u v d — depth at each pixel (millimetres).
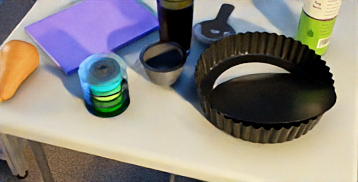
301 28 889
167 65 886
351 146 771
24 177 1581
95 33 946
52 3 1031
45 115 811
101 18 979
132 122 802
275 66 899
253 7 1026
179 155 756
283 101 758
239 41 901
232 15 1006
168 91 852
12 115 811
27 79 871
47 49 912
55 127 794
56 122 801
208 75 880
